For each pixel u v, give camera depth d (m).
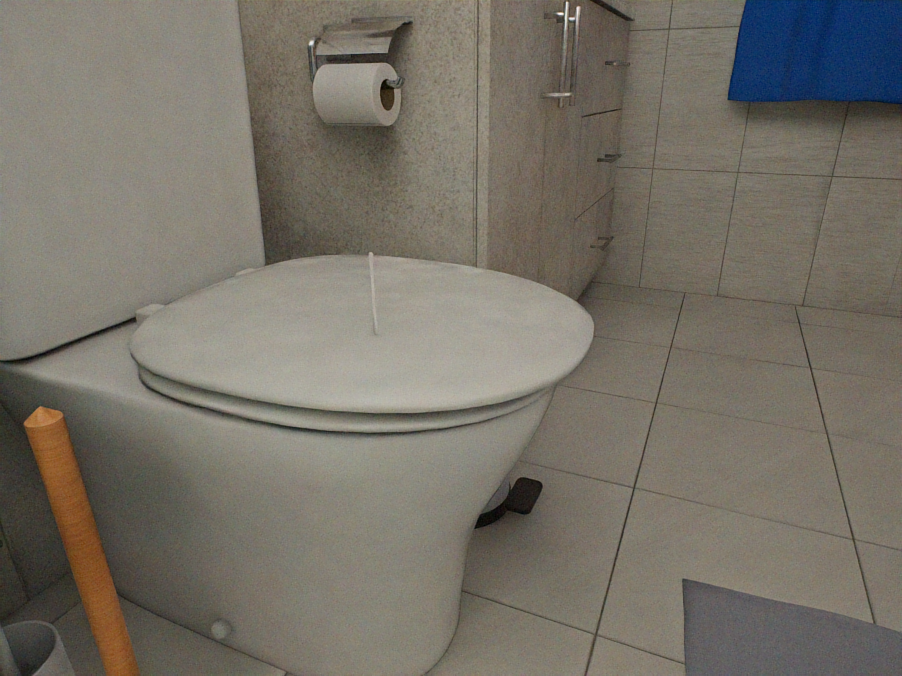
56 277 0.602
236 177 0.802
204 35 0.718
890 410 1.302
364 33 0.834
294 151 1.025
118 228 0.656
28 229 0.570
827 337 1.678
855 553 0.907
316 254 1.085
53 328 0.608
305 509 0.533
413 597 0.641
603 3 1.411
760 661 0.728
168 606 0.775
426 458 0.485
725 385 1.414
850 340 1.658
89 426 0.585
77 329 0.631
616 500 1.025
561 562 0.893
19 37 0.536
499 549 0.918
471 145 0.898
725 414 1.290
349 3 0.895
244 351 0.505
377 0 0.876
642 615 0.802
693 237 1.970
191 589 0.730
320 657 0.683
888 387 1.400
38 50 0.552
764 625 0.775
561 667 0.731
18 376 0.594
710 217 1.928
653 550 0.914
